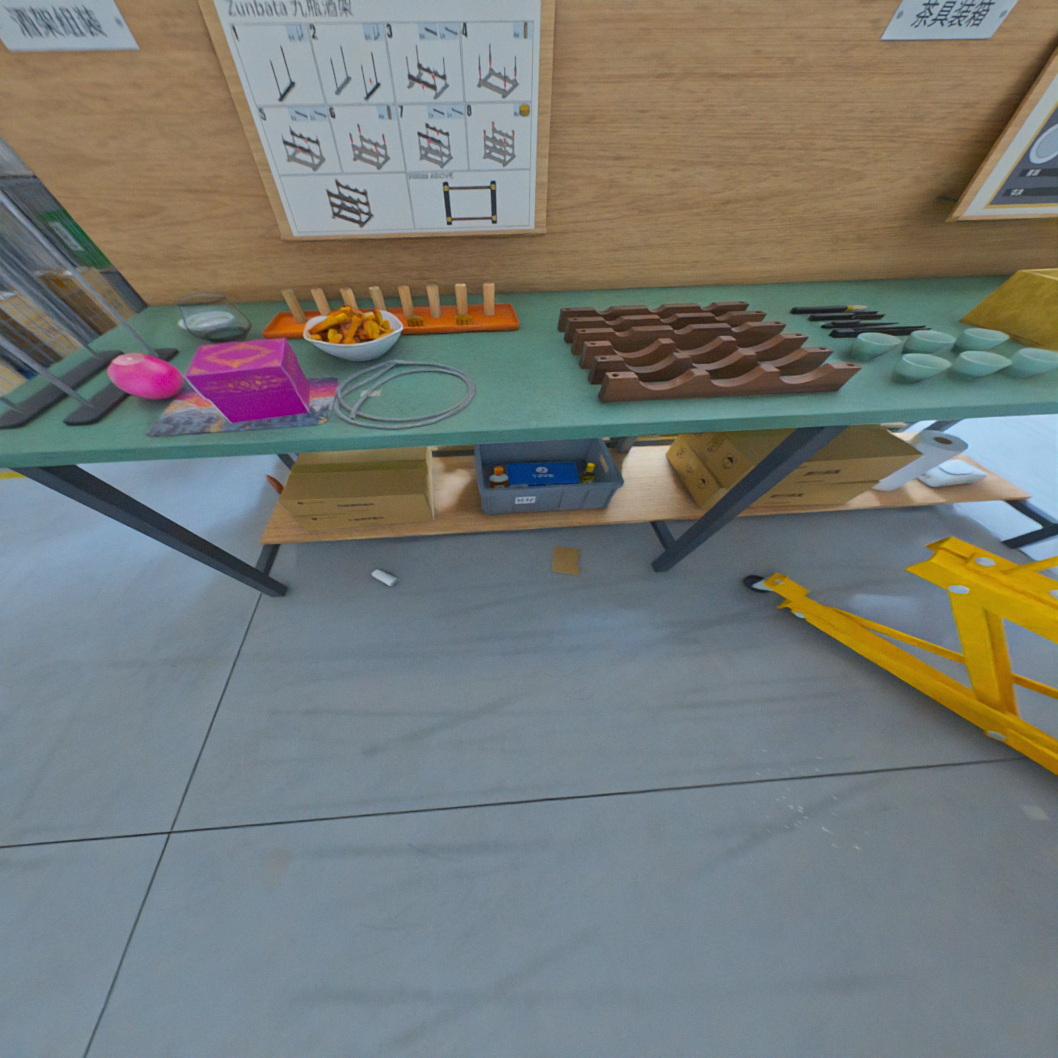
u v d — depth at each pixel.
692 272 0.817
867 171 0.676
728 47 0.534
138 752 0.827
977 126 0.631
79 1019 0.578
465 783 0.780
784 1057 0.546
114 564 1.192
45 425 0.475
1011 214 0.674
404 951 0.621
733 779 0.778
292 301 0.670
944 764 0.796
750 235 0.759
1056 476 1.421
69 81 0.521
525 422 0.464
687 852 0.701
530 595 1.091
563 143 0.614
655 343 0.544
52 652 0.991
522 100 0.544
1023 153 0.624
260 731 0.853
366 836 0.723
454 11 0.485
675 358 0.500
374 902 0.661
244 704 0.894
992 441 1.580
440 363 0.585
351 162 0.578
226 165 0.610
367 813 0.748
